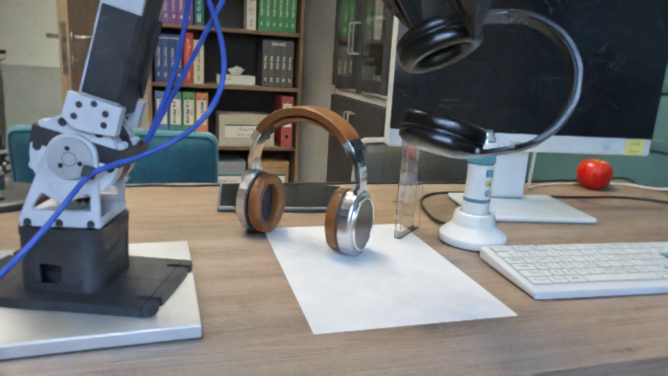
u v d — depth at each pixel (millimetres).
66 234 515
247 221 788
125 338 482
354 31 2438
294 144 3374
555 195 1193
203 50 3083
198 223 843
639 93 1035
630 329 579
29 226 521
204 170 1222
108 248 545
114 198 588
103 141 510
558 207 1042
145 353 475
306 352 492
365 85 2380
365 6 2401
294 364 472
